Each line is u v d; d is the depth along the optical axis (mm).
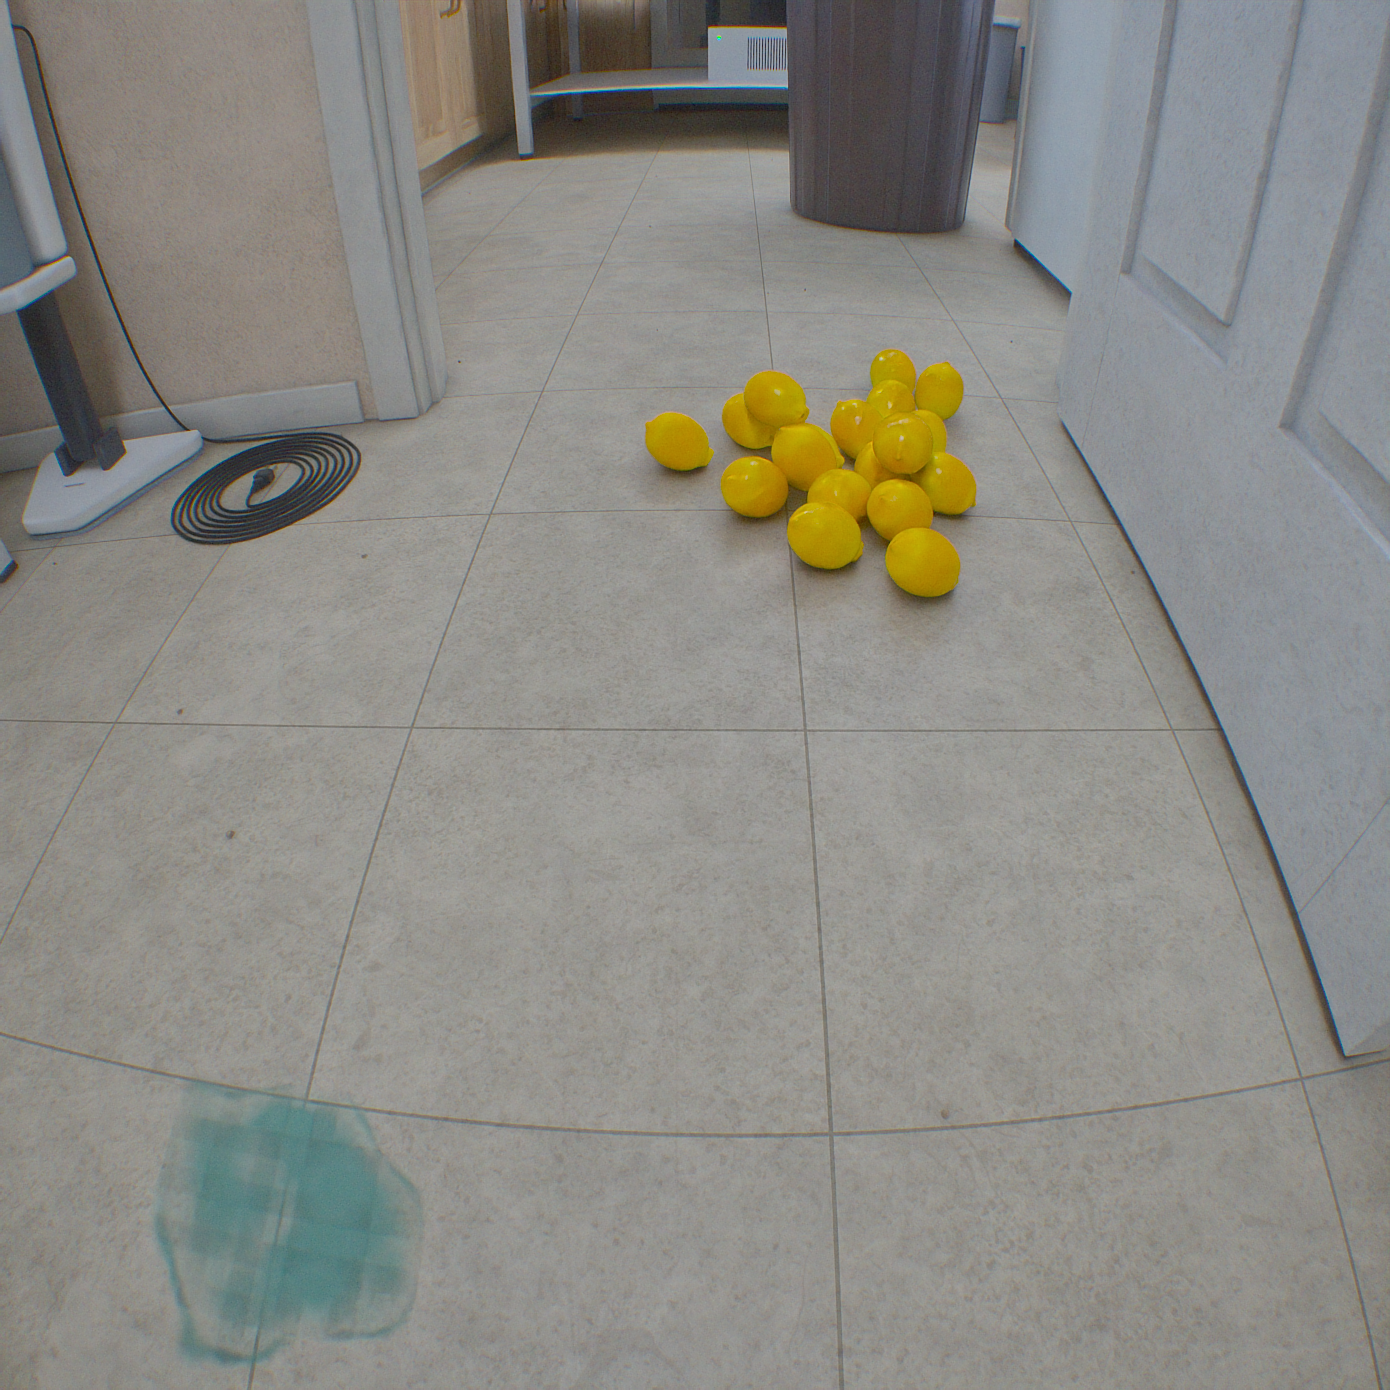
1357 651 457
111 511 916
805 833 587
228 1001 482
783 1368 346
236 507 911
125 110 727
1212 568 654
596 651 720
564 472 933
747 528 849
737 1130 441
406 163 865
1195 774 619
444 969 509
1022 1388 330
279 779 617
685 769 628
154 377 986
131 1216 372
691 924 537
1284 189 482
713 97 3396
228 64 713
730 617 750
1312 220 456
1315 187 445
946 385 967
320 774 622
